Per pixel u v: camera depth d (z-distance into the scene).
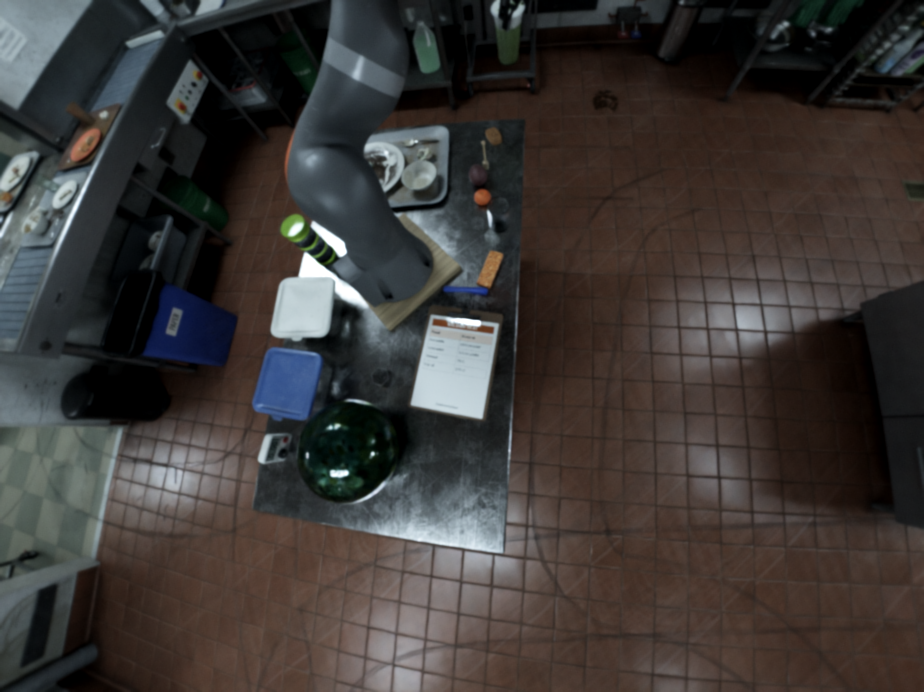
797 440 1.451
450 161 1.054
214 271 2.258
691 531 1.434
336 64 0.436
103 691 1.573
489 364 0.861
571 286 1.819
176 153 2.248
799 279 1.632
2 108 1.261
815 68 1.679
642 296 1.745
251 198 2.382
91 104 1.601
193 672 1.590
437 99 2.342
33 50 1.372
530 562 1.508
